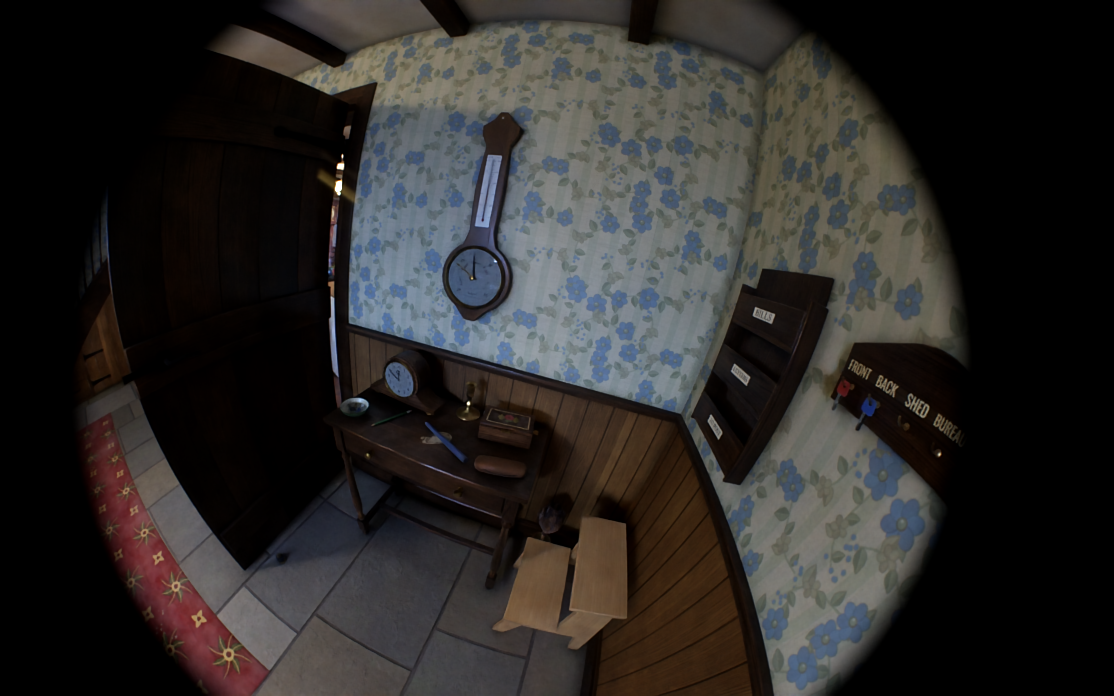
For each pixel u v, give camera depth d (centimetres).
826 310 33.9
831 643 12.5
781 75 34.7
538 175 79.8
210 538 77.4
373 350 120.4
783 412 42.8
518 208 85.4
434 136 80.8
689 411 90.3
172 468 47.6
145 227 28.3
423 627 85.6
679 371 91.8
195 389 57.0
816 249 37.2
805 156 36.0
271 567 83.3
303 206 82.6
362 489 143.6
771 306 47.5
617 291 87.9
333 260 438.7
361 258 105.3
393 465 88.4
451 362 112.4
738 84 48.8
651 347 91.5
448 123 78.0
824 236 34.4
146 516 60.4
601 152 72.4
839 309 31.2
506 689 67.5
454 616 93.5
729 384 60.4
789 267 46.9
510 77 67.2
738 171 62.4
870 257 23.0
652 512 93.0
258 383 84.8
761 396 46.4
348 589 90.5
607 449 109.8
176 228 38.1
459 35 61.2
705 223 72.4
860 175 21.3
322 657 59.7
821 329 35.4
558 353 100.5
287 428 103.9
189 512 80.8
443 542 127.3
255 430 85.5
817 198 34.9
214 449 65.7
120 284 25.7
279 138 57.0
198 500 57.0
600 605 67.6
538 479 123.8
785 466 38.7
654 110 62.2
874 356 21.8
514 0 45.4
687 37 44.6
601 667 69.0
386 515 133.0
